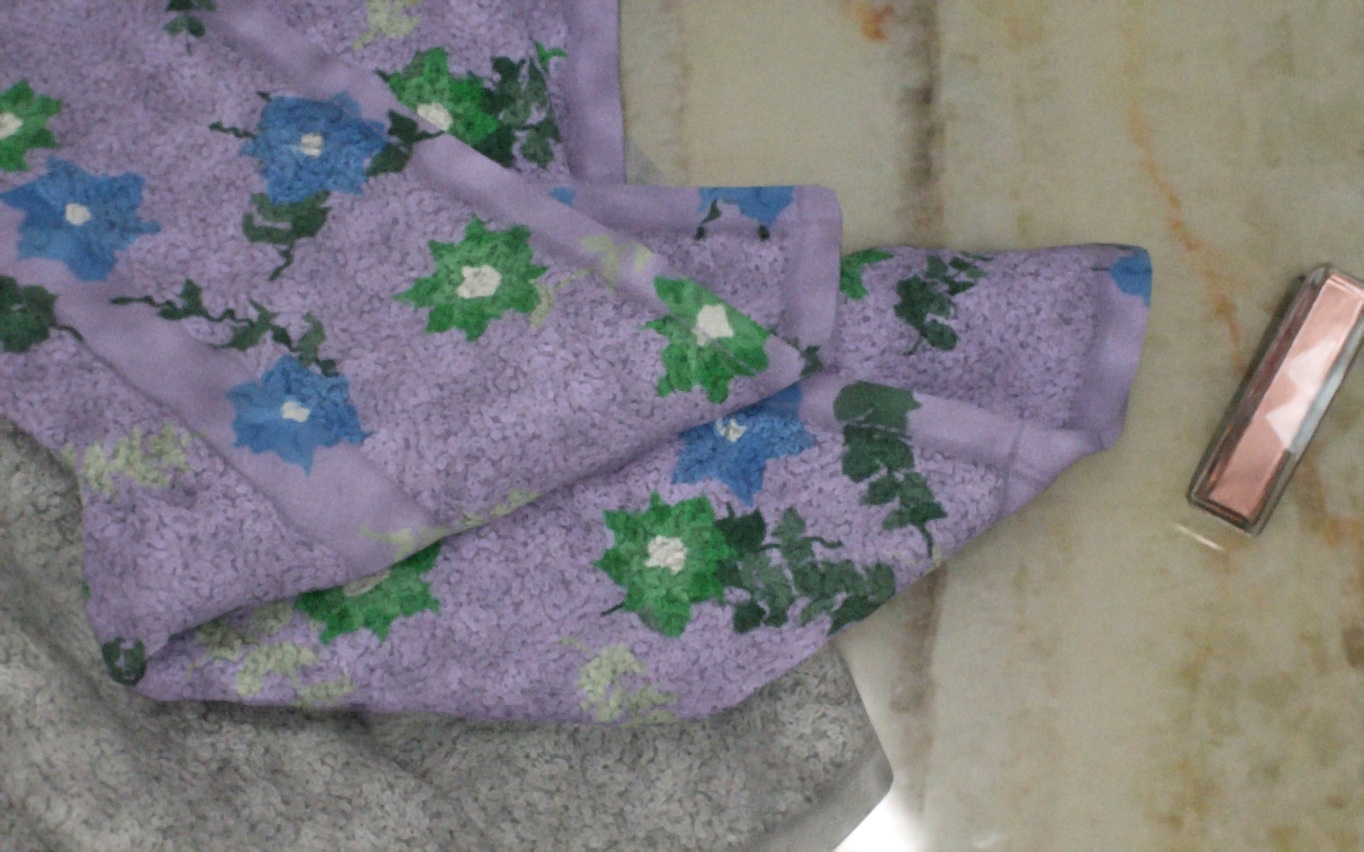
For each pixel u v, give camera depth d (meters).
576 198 0.603
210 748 0.591
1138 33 0.638
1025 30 0.638
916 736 0.621
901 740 0.621
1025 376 0.606
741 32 0.638
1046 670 0.623
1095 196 0.634
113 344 0.575
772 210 0.605
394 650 0.575
